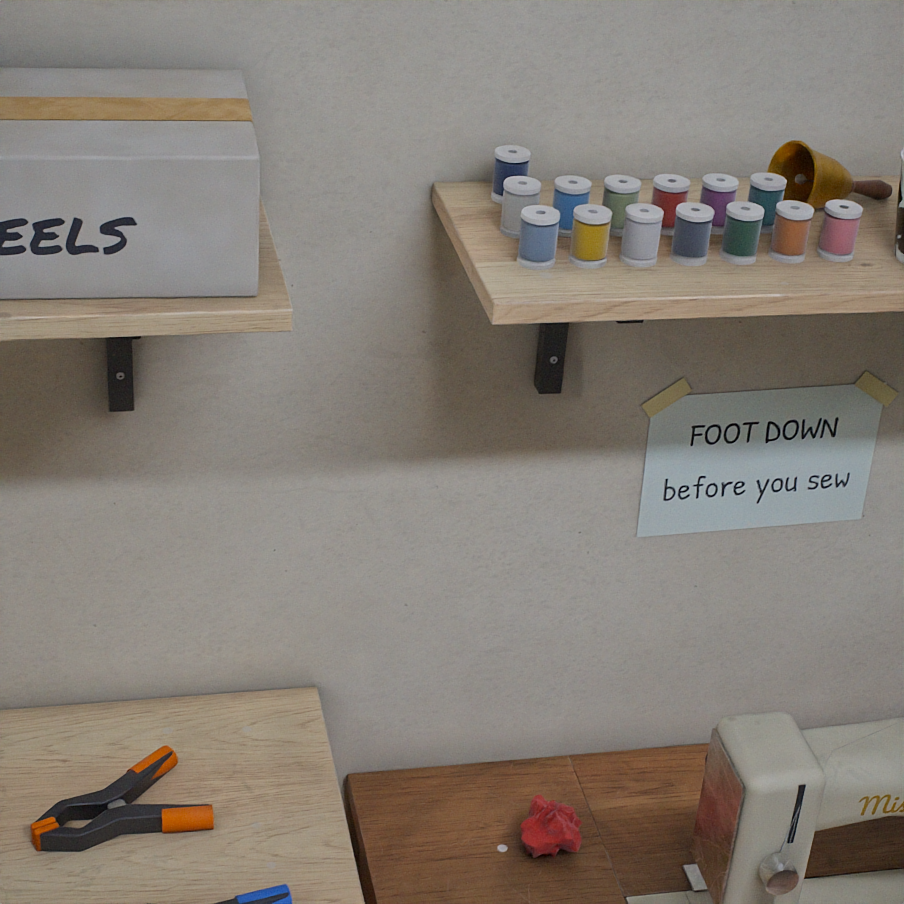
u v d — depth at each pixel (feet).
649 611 5.898
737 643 6.051
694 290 4.410
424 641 5.770
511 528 5.605
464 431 5.380
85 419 5.096
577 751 6.161
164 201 4.041
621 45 4.834
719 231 4.728
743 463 5.653
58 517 5.247
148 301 4.152
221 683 5.690
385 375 5.222
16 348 4.936
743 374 5.480
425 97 4.797
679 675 6.073
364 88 4.749
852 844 5.850
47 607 5.404
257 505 5.367
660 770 6.111
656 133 4.993
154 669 5.607
